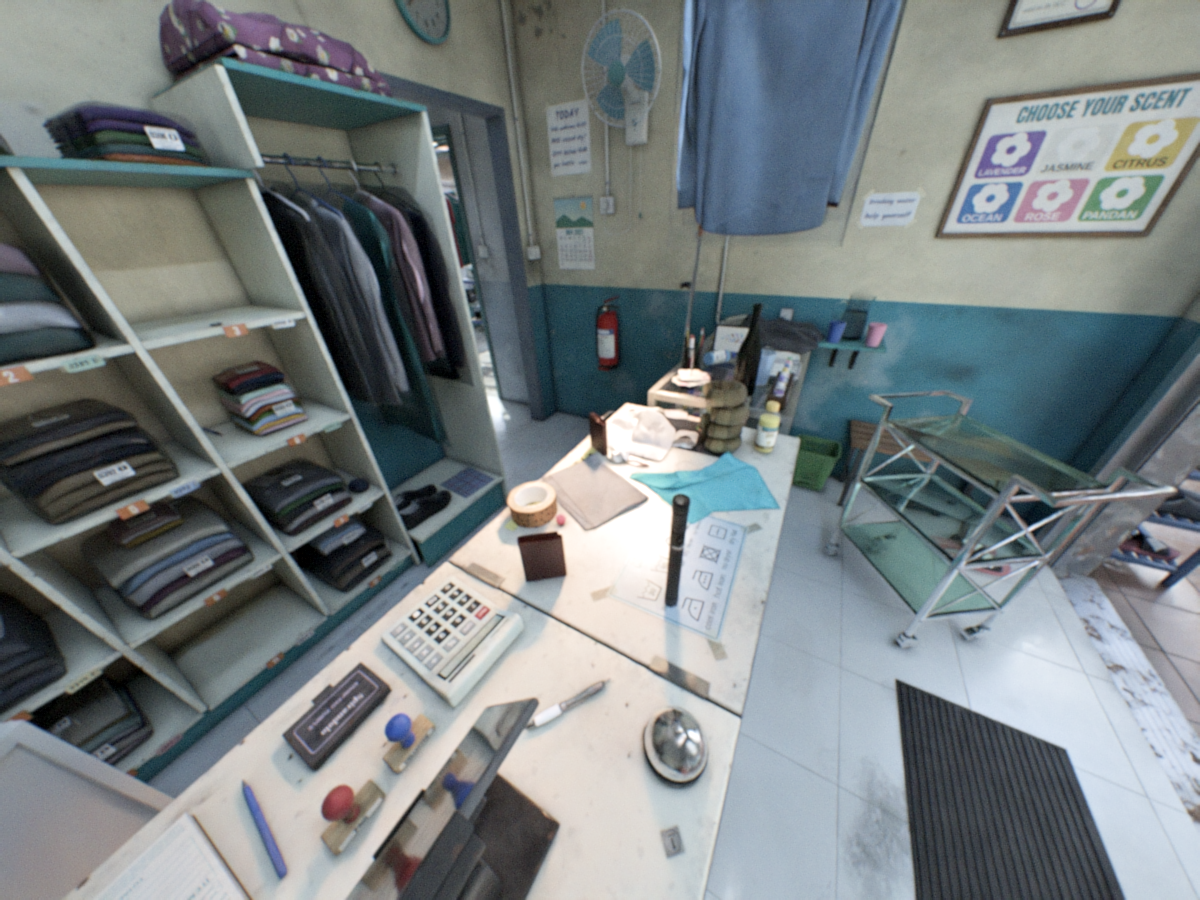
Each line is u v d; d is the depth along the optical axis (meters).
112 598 1.195
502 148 2.251
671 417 1.289
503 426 3.201
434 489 2.046
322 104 1.199
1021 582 1.301
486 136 2.488
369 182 1.604
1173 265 1.401
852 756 1.181
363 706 0.528
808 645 1.491
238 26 0.926
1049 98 1.356
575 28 1.964
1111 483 1.057
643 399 2.882
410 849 0.303
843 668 1.410
